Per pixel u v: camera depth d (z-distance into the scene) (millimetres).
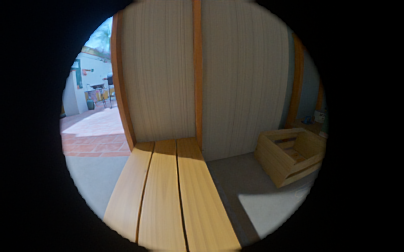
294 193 313
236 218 285
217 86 446
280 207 279
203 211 185
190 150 398
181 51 367
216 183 446
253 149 643
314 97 713
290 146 607
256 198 348
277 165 392
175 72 393
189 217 173
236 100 489
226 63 415
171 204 201
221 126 525
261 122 573
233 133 557
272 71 467
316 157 311
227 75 436
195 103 425
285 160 347
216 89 451
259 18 347
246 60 424
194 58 359
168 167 314
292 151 583
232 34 369
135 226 142
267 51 421
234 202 349
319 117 610
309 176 362
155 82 392
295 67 525
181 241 126
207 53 387
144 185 250
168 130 478
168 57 367
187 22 325
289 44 475
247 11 328
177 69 391
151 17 290
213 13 322
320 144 380
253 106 521
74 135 873
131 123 418
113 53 274
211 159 596
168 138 493
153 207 190
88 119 1477
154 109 431
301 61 468
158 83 396
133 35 305
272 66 456
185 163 331
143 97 404
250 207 317
